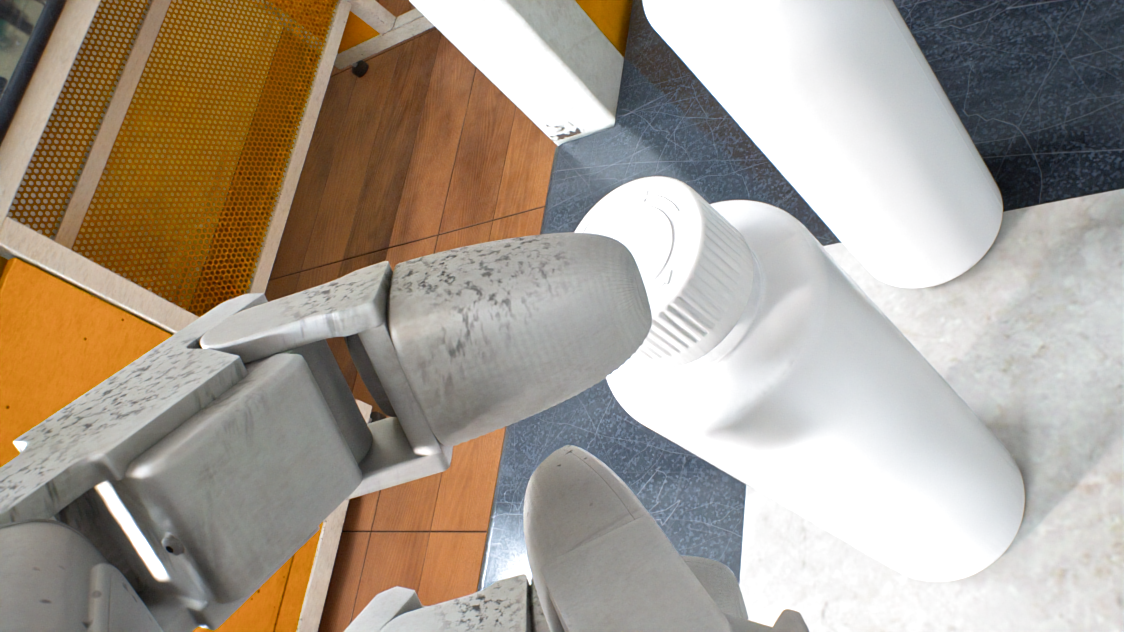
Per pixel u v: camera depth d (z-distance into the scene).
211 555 0.104
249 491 0.108
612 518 0.111
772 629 0.088
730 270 0.161
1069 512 0.258
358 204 2.129
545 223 0.444
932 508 0.222
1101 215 0.285
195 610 0.110
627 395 0.184
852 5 0.218
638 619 0.094
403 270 0.125
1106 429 0.261
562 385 0.122
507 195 1.809
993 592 0.262
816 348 0.167
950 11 0.351
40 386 1.201
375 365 0.120
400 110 2.184
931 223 0.278
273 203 1.893
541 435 0.390
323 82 2.028
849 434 0.185
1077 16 0.318
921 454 0.207
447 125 2.037
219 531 0.104
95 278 1.274
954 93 0.335
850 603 0.284
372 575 1.611
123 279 1.310
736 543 0.316
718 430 0.171
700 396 0.172
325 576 1.595
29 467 0.103
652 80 0.438
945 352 0.298
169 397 0.109
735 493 0.324
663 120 0.422
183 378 0.113
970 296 0.300
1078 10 0.319
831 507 0.209
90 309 1.269
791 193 0.362
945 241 0.287
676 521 0.334
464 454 1.593
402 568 1.573
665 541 0.103
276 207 1.889
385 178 2.104
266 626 1.489
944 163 0.265
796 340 0.166
